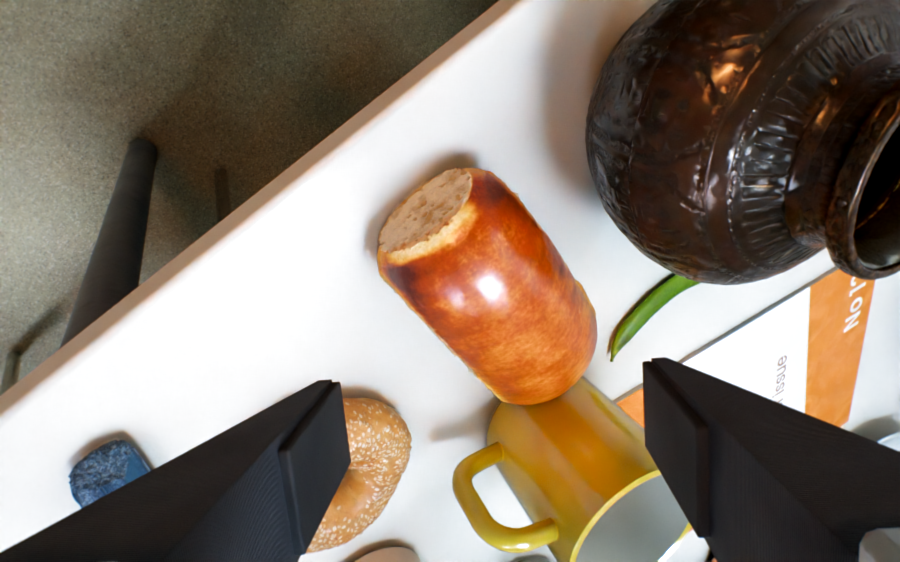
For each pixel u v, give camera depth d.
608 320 0.332
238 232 0.218
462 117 0.237
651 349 0.362
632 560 0.294
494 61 0.233
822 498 0.060
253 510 0.081
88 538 0.065
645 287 0.334
